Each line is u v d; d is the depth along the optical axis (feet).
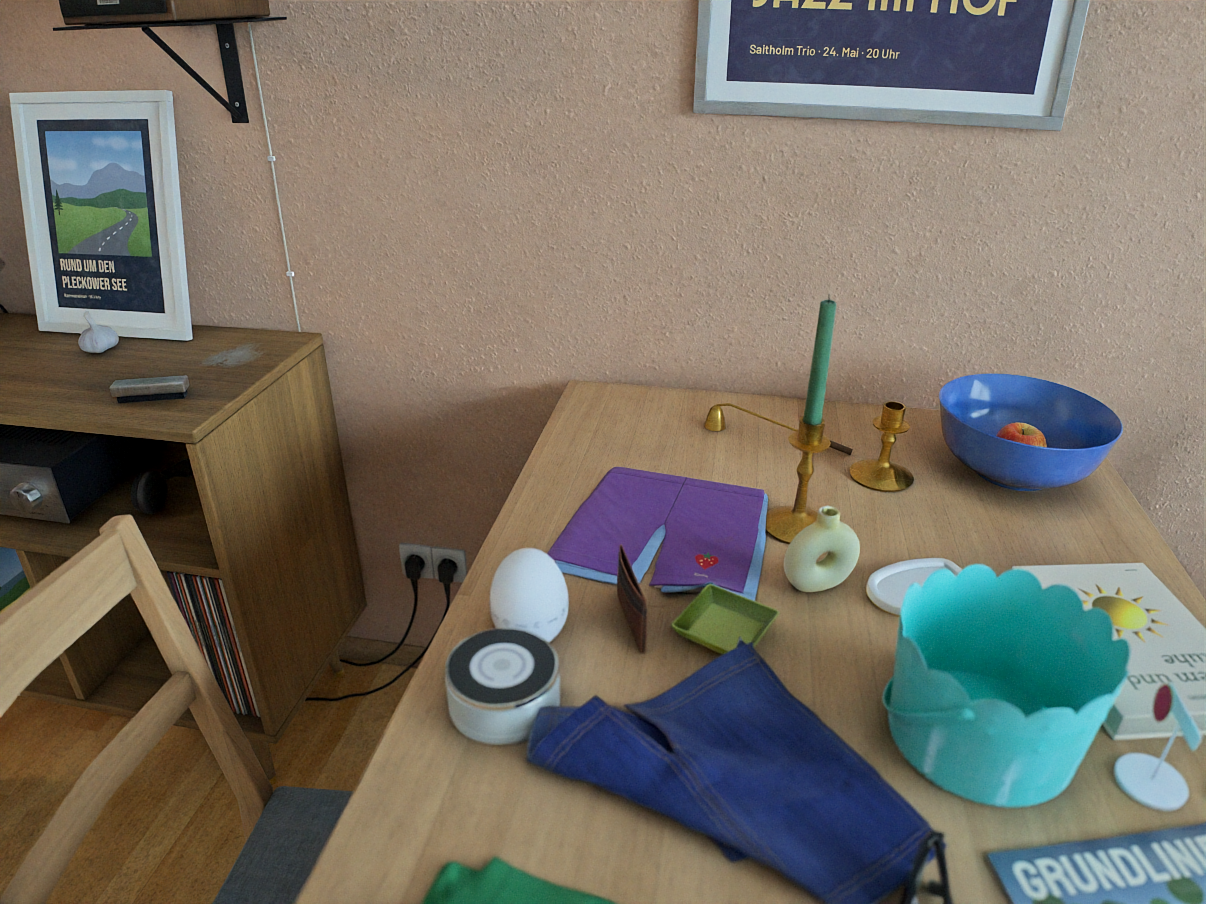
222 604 4.513
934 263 4.185
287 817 3.343
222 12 3.728
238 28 4.227
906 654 2.295
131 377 4.373
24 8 4.359
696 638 2.777
